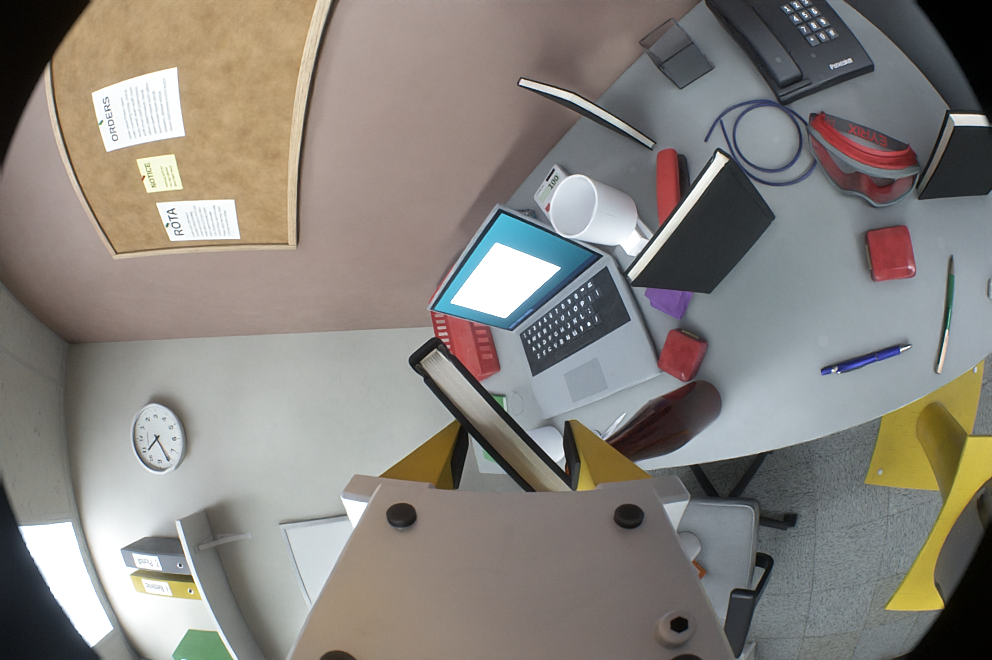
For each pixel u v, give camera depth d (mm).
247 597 678
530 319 731
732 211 253
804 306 287
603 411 584
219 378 1002
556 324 663
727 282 381
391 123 504
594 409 603
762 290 337
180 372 898
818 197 250
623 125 405
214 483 831
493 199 810
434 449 112
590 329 588
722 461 966
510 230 491
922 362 136
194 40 167
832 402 249
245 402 1037
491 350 883
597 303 571
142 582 301
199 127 310
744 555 498
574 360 625
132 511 515
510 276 593
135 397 719
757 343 346
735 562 509
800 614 484
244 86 296
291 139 432
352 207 690
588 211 485
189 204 439
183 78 210
